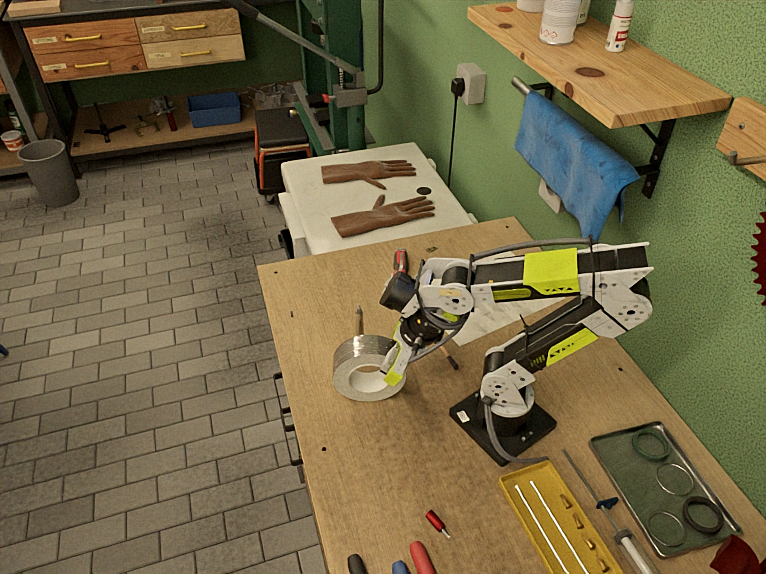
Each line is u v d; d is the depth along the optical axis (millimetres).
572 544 930
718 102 859
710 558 916
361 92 1907
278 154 3410
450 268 912
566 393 1154
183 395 2271
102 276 2803
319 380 1180
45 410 2221
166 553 1819
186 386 2303
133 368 2373
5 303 2663
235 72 3979
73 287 2737
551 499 986
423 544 934
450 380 1179
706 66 900
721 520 949
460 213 1716
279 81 4108
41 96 3111
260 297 2683
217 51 3233
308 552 1820
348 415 1117
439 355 1229
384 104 2579
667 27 958
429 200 1748
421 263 935
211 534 1864
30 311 2621
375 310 1329
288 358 1224
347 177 1836
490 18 1119
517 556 919
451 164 1803
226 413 2208
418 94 2142
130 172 3503
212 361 2399
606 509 976
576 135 1089
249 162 3580
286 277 1415
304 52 2361
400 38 2207
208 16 3108
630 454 1050
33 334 2514
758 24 804
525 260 878
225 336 2503
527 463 1040
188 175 3471
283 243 2877
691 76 913
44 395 2273
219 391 2290
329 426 1099
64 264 2862
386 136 2649
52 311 2621
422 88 2090
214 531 1871
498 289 859
